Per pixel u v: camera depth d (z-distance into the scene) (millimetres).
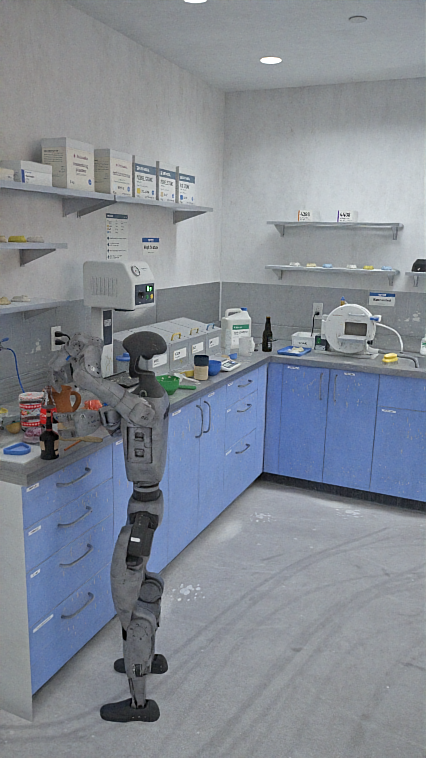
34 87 2592
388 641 2521
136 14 2836
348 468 3805
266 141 4252
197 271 4230
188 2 2675
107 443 2238
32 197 2658
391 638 2541
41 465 1924
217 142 4288
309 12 2756
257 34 3072
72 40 2778
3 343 2592
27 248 2366
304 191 4210
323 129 4079
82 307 3069
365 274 4147
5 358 2613
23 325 2692
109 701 2157
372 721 2096
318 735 2031
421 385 3525
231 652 2431
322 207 4180
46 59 2638
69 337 2864
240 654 2420
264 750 1965
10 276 2591
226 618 2648
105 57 3015
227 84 4086
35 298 2657
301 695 2209
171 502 2838
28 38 2527
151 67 3405
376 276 4119
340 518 3635
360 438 3736
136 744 1976
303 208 4235
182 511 2961
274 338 4479
